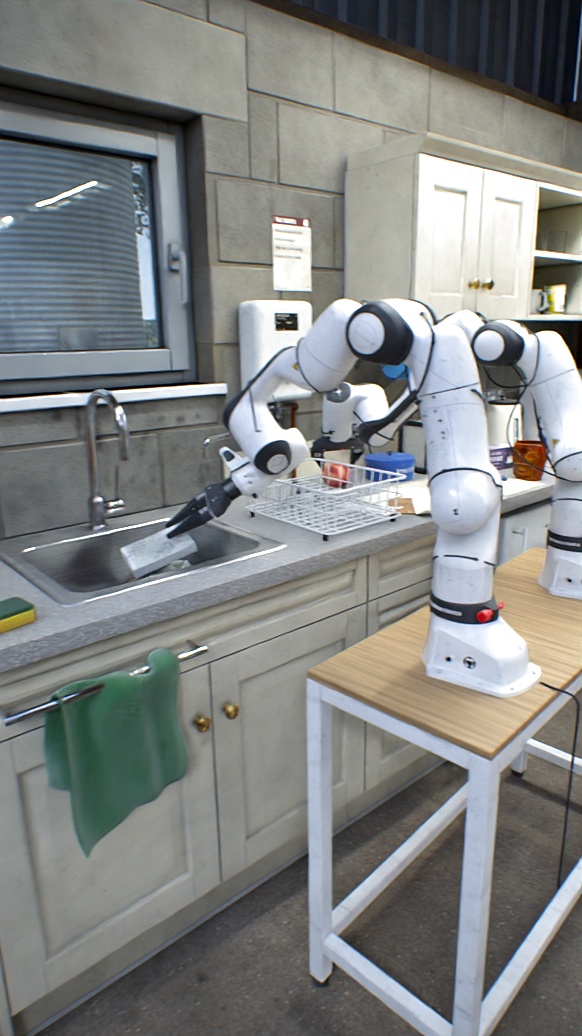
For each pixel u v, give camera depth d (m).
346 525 1.624
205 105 1.750
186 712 1.383
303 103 1.947
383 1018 1.393
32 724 1.165
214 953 1.545
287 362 1.317
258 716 1.523
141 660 1.293
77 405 1.668
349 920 1.491
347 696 1.210
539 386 1.548
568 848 1.839
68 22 1.500
